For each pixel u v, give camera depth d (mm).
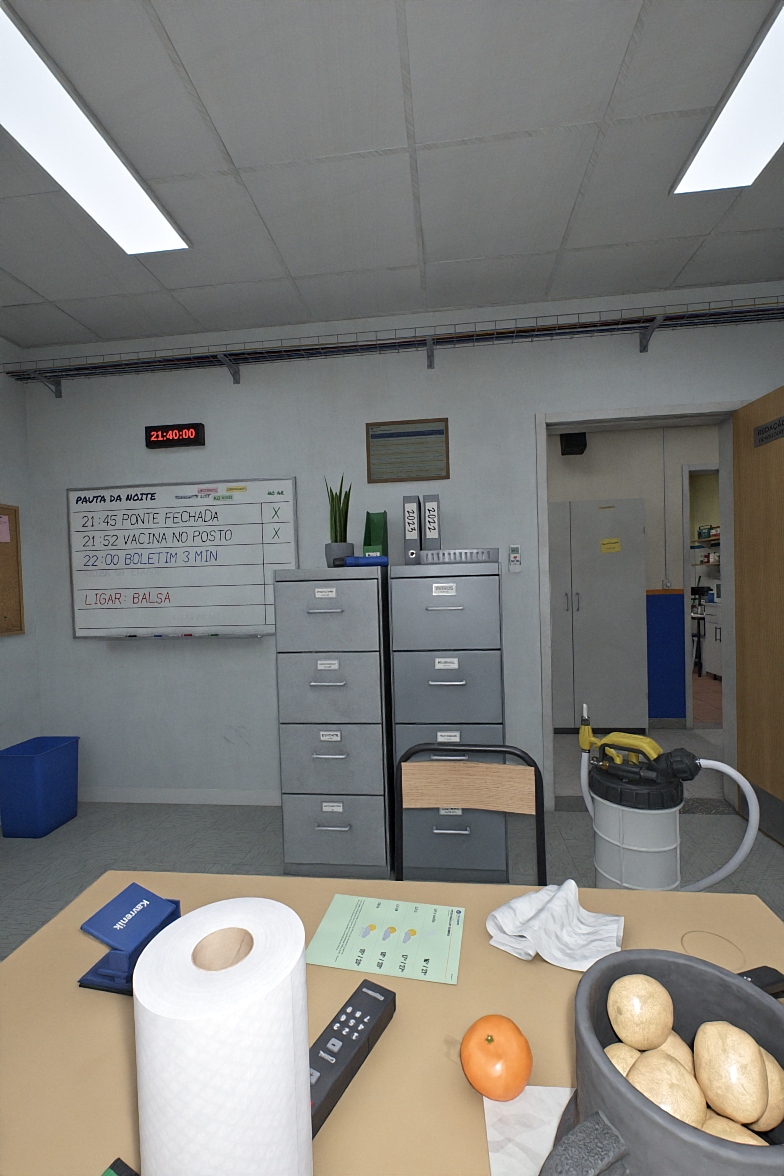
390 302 2583
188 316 2652
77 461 2933
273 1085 343
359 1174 426
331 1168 431
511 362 2641
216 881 857
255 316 2678
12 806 2551
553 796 2667
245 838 2491
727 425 2634
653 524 4004
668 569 3989
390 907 774
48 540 2967
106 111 1506
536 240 2142
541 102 1519
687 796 2809
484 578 2018
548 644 2648
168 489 2858
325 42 1332
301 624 2108
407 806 1311
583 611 3907
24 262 2184
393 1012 578
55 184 1737
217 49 1342
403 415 2712
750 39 1357
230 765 2878
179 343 2843
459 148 1673
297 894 814
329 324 2744
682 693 4015
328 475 2768
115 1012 597
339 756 2066
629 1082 311
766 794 2350
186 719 2901
